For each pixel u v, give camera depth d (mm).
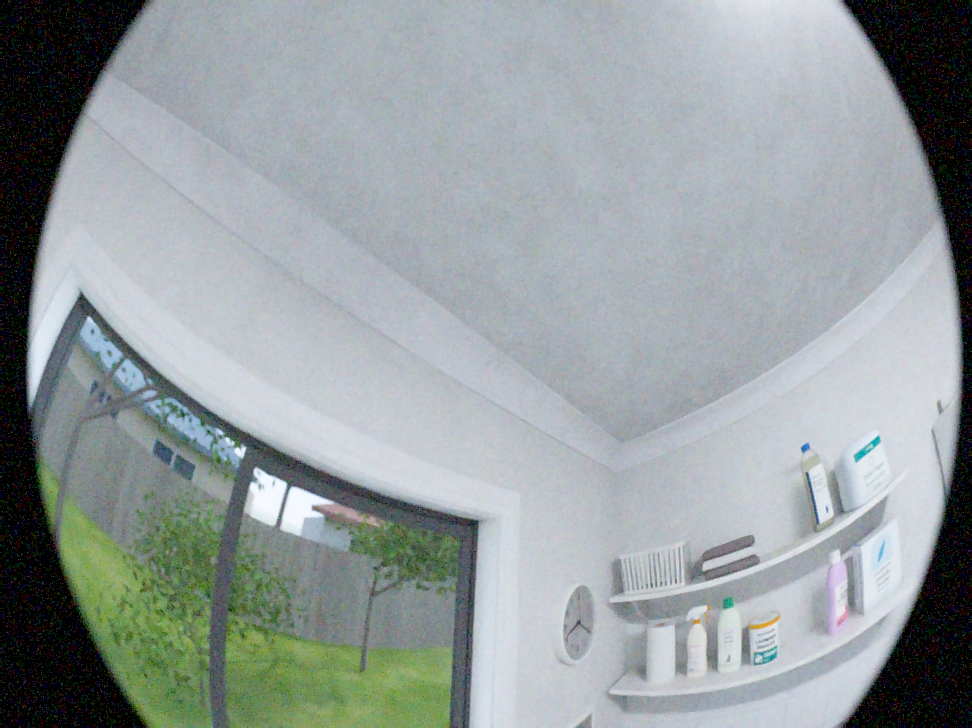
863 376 395
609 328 681
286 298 447
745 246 441
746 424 846
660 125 320
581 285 589
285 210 430
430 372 671
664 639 620
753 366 755
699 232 449
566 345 739
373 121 344
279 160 360
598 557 900
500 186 439
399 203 462
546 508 794
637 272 548
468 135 374
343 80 282
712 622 610
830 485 437
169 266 246
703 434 991
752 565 495
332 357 491
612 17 209
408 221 491
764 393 801
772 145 260
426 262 563
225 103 231
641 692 517
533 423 895
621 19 208
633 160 376
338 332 519
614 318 654
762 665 294
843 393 478
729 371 786
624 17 204
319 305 503
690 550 802
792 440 646
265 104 270
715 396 911
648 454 1170
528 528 706
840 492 361
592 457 1127
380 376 562
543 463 869
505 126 361
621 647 783
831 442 485
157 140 172
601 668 658
